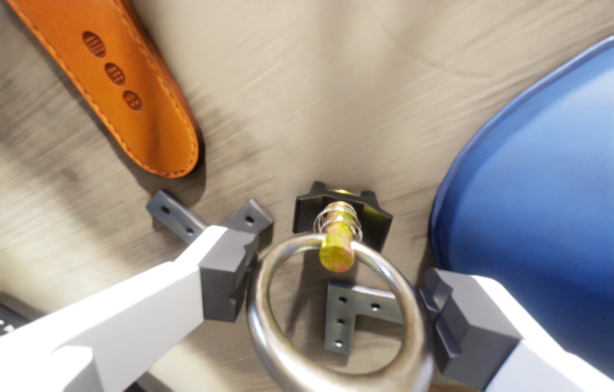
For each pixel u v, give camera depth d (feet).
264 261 0.218
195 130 0.369
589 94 0.232
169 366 0.708
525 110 0.270
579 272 0.234
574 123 0.233
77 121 0.425
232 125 0.368
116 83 0.364
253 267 0.219
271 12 0.297
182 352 0.669
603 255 0.222
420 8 0.268
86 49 0.351
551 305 0.261
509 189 0.260
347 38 0.291
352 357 0.534
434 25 0.271
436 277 0.193
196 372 0.694
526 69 0.273
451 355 0.168
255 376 0.645
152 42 0.341
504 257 0.276
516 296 0.285
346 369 0.555
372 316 0.454
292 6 0.290
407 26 0.276
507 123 0.279
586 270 0.231
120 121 0.388
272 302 0.521
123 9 0.319
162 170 0.412
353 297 0.446
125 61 0.346
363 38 0.288
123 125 0.390
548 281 0.253
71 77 0.374
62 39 0.353
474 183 0.284
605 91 0.227
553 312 0.264
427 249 0.386
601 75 0.232
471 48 0.273
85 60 0.358
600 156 0.221
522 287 0.274
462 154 0.312
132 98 0.367
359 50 0.293
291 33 0.301
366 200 0.329
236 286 0.176
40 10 0.343
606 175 0.218
